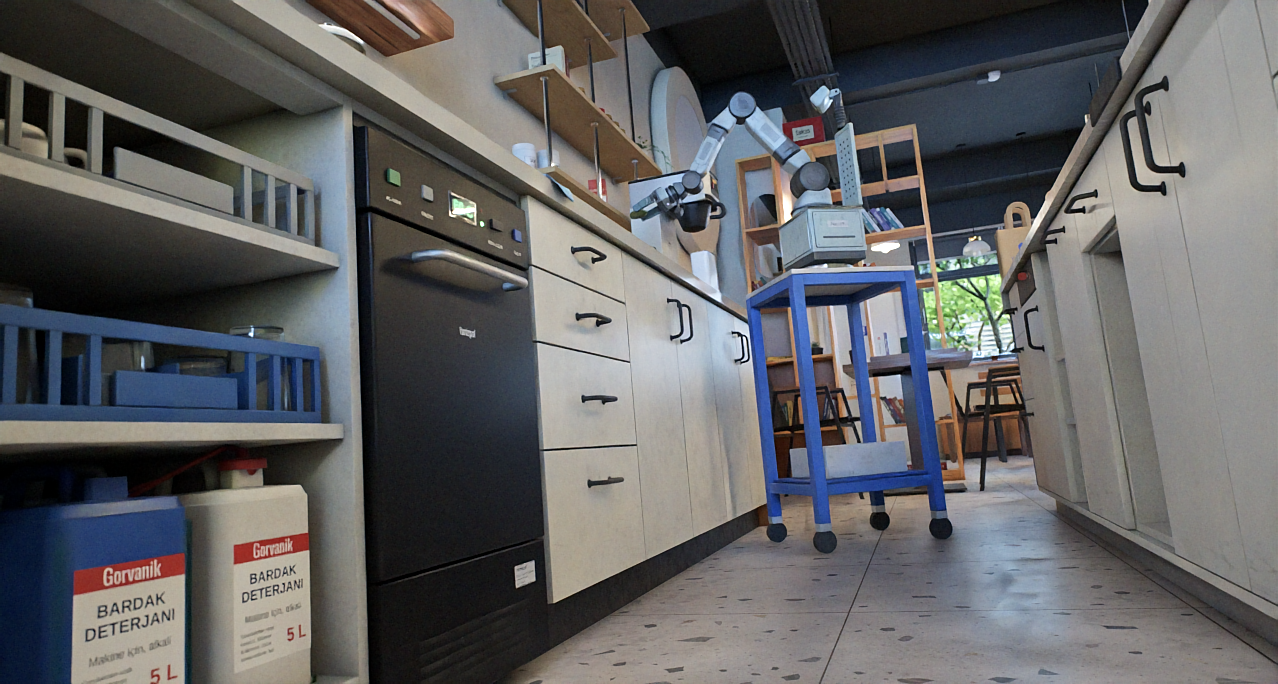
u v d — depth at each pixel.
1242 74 0.891
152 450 0.912
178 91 1.024
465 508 1.177
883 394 9.335
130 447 0.818
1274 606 0.999
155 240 0.858
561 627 1.558
